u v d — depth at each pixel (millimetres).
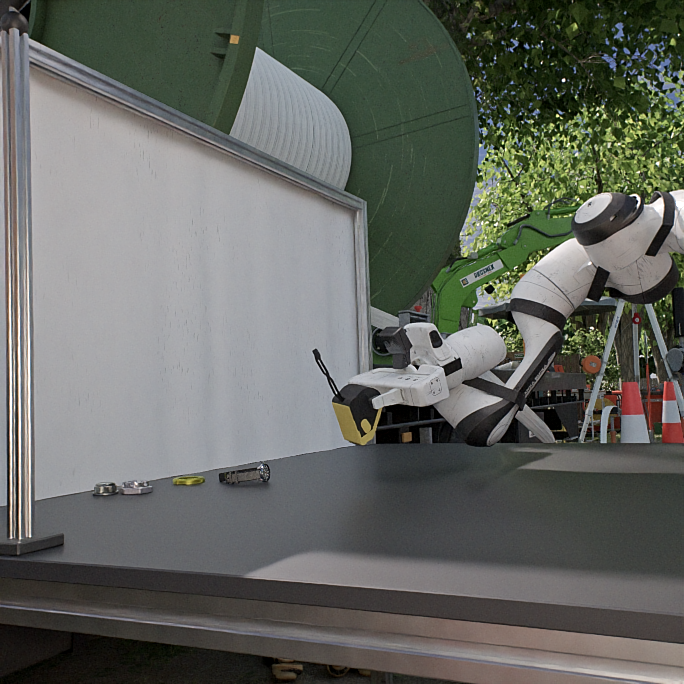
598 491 1105
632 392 3089
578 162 19017
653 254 1347
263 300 1876
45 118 1311
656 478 1236
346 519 932
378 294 4354
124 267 1453
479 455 1771
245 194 1839
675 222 1275
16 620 783
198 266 1652
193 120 1614
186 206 1629
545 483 1216
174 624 700
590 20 11814
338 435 2188
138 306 1481
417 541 780
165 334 1552
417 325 1362
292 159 3935
